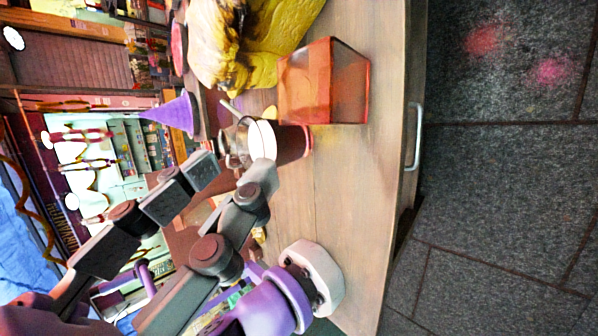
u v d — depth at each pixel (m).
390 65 0.163
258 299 0.232
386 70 0.167
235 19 0.160
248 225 0.063
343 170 0.238
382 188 0.202
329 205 0.273
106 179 3.355
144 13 1.826
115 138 3.380
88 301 0.294
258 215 0.069
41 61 1.904
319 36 0.213
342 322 0.318
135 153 3.687
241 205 0.063
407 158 0.636
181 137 2.395
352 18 0.177
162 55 2.343
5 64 1.620
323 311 0.275
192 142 2.536
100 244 0.054
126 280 0.375
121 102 2.534
